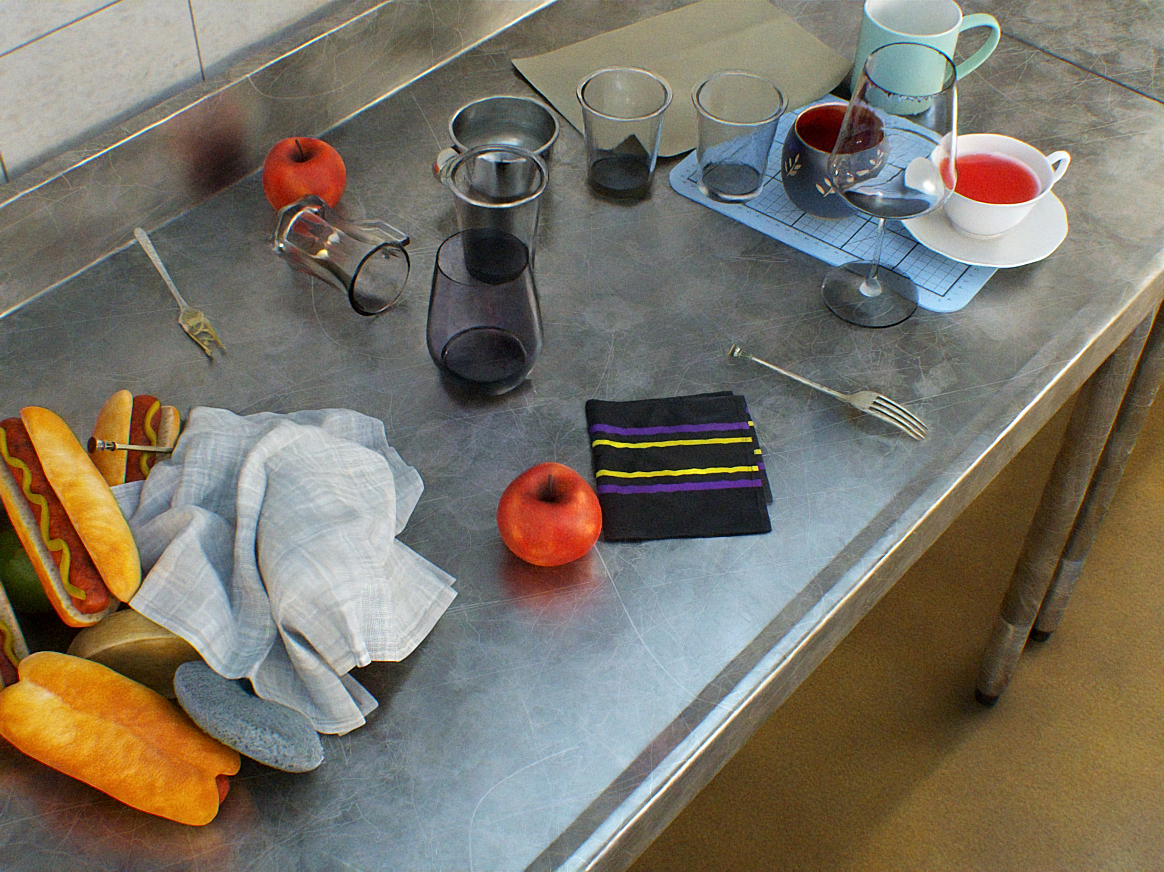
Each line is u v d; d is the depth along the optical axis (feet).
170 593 3.151
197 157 4.326
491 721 3.243
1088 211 4.508
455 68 4.941
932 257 4.327
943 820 6.400
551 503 3.432
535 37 5.079
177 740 2.984
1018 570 6.143
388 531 3.323
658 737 3.225
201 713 2.952
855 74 4.818
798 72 4.964
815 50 5.064
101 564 3.099
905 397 3.950
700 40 5.083
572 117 4.763
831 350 4.065
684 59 5.003
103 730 2.963
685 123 4.756
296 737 3.041
